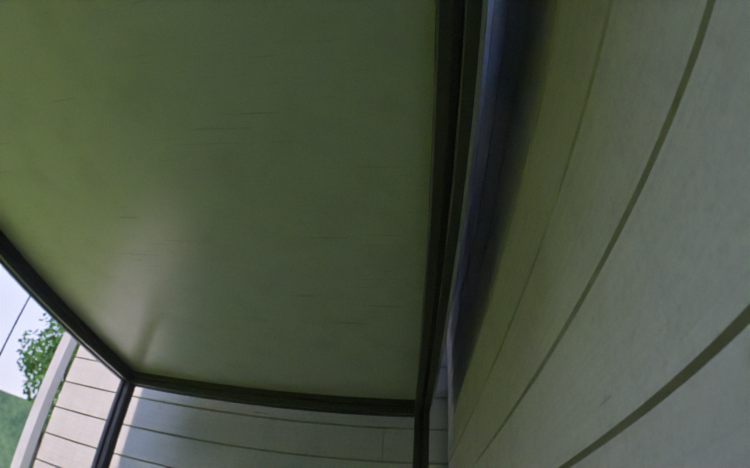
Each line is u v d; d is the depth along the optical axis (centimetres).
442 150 47.9
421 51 43.6
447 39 38.3
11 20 41.3
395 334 87.5
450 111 45.1
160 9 41.3
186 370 115.9
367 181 57.7
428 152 53.3
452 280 72.3
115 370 114.7
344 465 121.7
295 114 50.7
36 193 65.1
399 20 41.3
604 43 27.2
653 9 20.1
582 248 32.4
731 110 14.5
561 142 37.6
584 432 28.7
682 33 17.6
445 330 84.9
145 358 113.7
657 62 20.4
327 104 49.4
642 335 22.1
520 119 53.0
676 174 19.3
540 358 41.8
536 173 46.1
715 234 16.0
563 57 36.0
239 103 50.0
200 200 63.0
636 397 21.9
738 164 14.3
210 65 46.4
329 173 57.2
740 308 13.9
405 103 48.5
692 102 17.5
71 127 54.0
